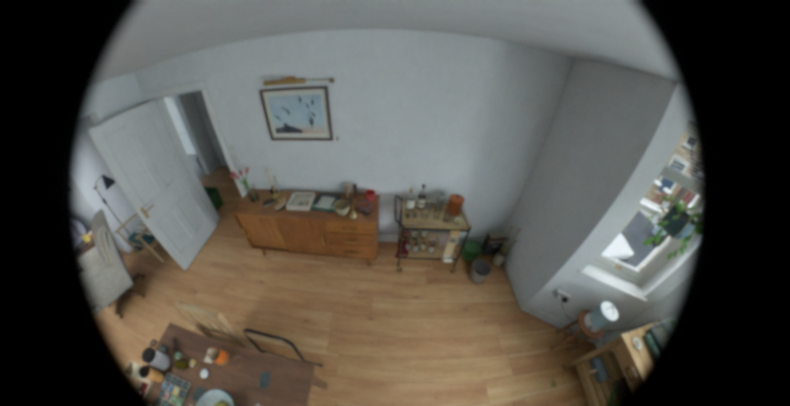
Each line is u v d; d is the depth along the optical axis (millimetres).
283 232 2122
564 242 1504
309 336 1763
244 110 1769
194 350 970
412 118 1780
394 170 2110
